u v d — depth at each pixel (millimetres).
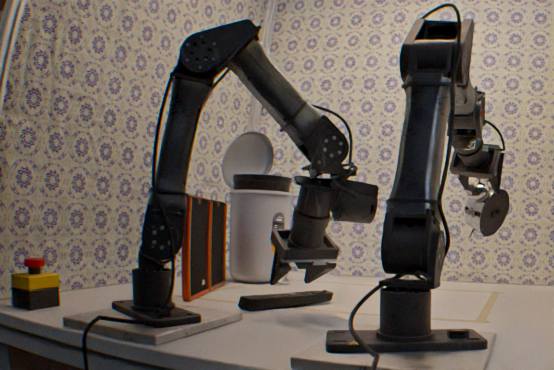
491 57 1387
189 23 973
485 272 1402
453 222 1397
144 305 519
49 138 592
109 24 696
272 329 615
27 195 550
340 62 1377
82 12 609
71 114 641
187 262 727
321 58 1375
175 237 542
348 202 720
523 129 1394
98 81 702
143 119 869
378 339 527
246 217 1028
